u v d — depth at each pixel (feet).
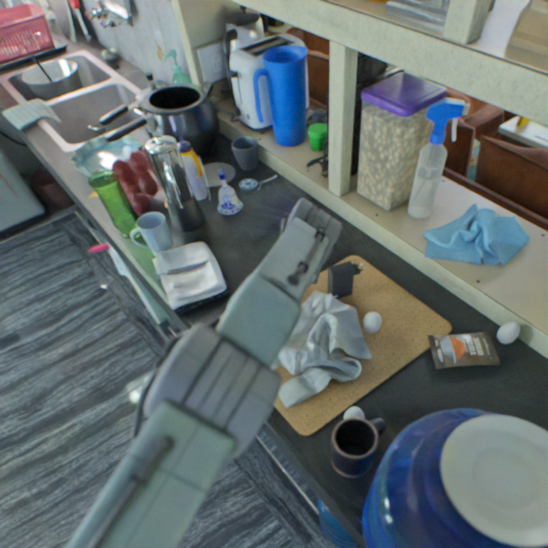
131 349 6.215
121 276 7.125
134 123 3.437
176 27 3.885
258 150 3.688
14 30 5.309
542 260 2.709
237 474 5.037
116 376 5.952
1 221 7.355
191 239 3.288
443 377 2.448
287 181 3.662
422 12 1.925
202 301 2.847
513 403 2.329
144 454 0.850
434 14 1.892
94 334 6.422
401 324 2.669
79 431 5.486
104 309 6.708
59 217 7.900
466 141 3.700
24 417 5.653
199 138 3.659
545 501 1.092
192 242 3.266
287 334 1.079
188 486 0.887
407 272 2.950
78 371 6.040
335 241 1.613
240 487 4.945
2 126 7.944
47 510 4.917
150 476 0.854
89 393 5.814
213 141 3.812
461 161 3.915
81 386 5.888
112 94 5.081
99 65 5.338
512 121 6.449
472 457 1.173
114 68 5.275
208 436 0.908
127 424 5.505
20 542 4.728
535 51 1.725
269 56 3.245
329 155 3.009
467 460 1.166
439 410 2.329
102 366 6.067
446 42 1.868
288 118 3.426
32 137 4.374
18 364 6.173
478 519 1.056
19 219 7.516
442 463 1.126
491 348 2.510
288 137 3.577
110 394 5.786
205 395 0.890
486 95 1.860
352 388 2.422
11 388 5.936
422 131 2.659
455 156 3.848
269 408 0.953
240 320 1.008
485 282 2.628
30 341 6.413
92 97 4.976
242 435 0.943
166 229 2.971
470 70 1.852
